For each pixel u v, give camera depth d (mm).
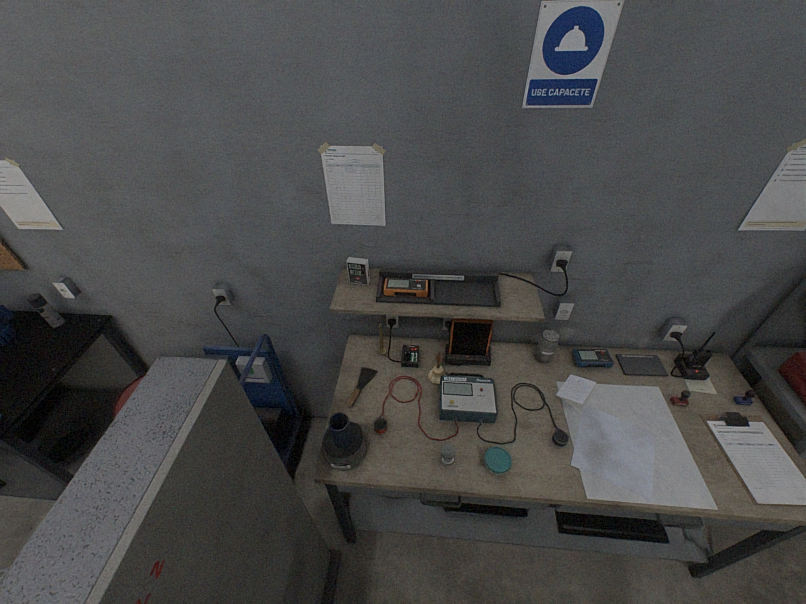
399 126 1181
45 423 2300
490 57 1035
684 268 1435
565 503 1288
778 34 945
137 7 1033
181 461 669
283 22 1025
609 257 1433
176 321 1938
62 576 530
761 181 1191
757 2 908
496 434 1453
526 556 1870
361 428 1489
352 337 1847
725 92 1038
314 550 1548
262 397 2157
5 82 1203
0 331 1787
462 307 1378
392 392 1607
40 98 1227
